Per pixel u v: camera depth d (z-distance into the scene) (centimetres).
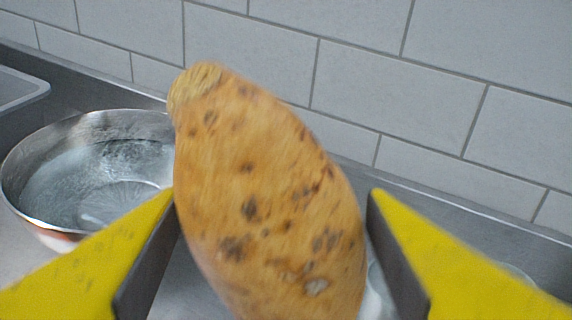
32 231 47.2
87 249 10.9
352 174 62.1
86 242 11.3
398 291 11.4
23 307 8.7
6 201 46.8
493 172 55.8
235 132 11.8
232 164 11.9
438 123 55.8
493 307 9.0
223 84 12.2
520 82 49.7
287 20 58.0
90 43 74.8
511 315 8.7
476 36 49.4
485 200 58.0
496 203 57.5
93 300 9.0
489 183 56.7
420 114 56.3
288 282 13.0
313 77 60.2
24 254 54.4
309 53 58.8
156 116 64.2
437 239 11.8
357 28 54.6
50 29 77.3
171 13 65.2
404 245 11.7
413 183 60.3
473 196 58.4
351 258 13.5
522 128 51.9
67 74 77.5
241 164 11.9
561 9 45.0
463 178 57.8
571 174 51.9
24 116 68.1
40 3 75.5
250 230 12.3
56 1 73.7
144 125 64.8
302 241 12.6
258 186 12.0
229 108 11.9
